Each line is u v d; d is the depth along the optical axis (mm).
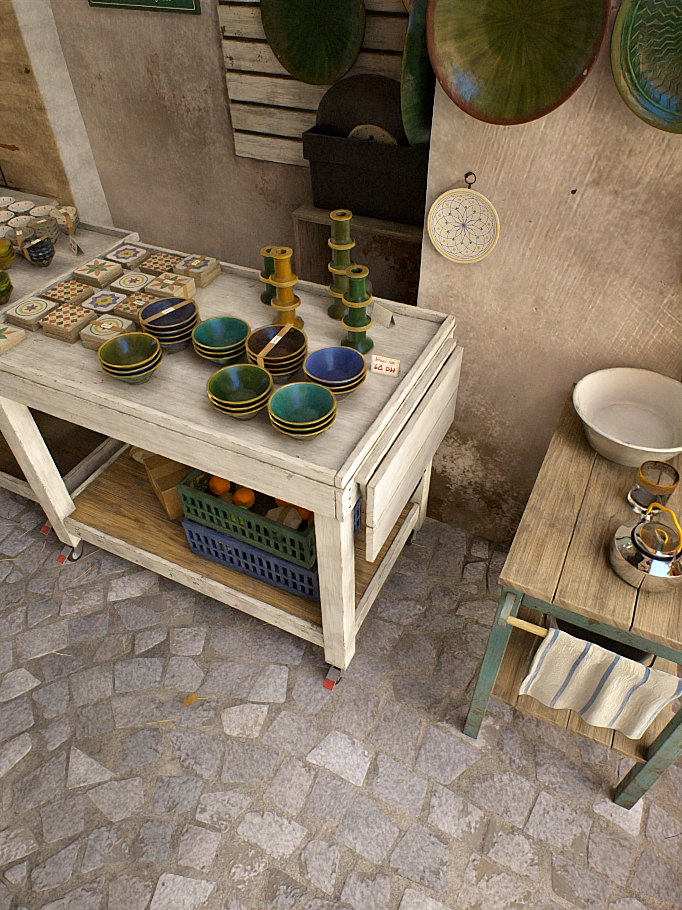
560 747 1637
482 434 1852
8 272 1899
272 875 1439
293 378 1421
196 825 1519
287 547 1584
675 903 1390
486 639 1866
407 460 1381
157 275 1775
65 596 1998
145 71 2218
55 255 1977
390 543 1861
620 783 1526
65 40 2281
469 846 1478
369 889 1417
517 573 1167
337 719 1699
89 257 1964
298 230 2024
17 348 1527
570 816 1519
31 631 1911
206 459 1318
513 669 1519
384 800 1551
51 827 1519
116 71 2270
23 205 2144
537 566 1178
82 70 2331
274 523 1545
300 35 1845
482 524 2107
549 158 1300
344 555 1364
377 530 1327
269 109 2051
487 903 1395
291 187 2250
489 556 2091
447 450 1959
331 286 1575
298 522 1648
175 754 1641
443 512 2161
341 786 1576
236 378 1324
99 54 2256
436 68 1218
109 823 1525
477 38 1202
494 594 1983
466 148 1363
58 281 1732
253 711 1718
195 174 2403
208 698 1747
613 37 1068
